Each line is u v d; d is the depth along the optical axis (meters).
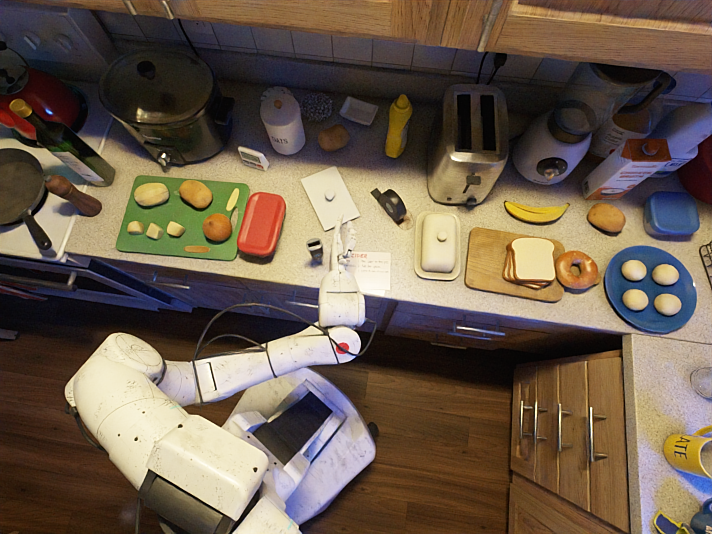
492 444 1.716
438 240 0.954
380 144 1.105
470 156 0.873
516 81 1.042
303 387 1.344
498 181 1.066
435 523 1.632
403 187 1.065
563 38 0.563
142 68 0.898
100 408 0.499
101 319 1.903
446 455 1.706
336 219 1.028
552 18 0.537
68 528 1.647
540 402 1.392
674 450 0.835
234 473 0.429
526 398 1.519
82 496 1.681
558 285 0.961
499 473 1.683
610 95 0.752
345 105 1.113
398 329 1.532
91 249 1.026
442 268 0.957
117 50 1.125
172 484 0.444
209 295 1.442
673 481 0.850
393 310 1.286
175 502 0.435
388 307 1.252
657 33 0.535
